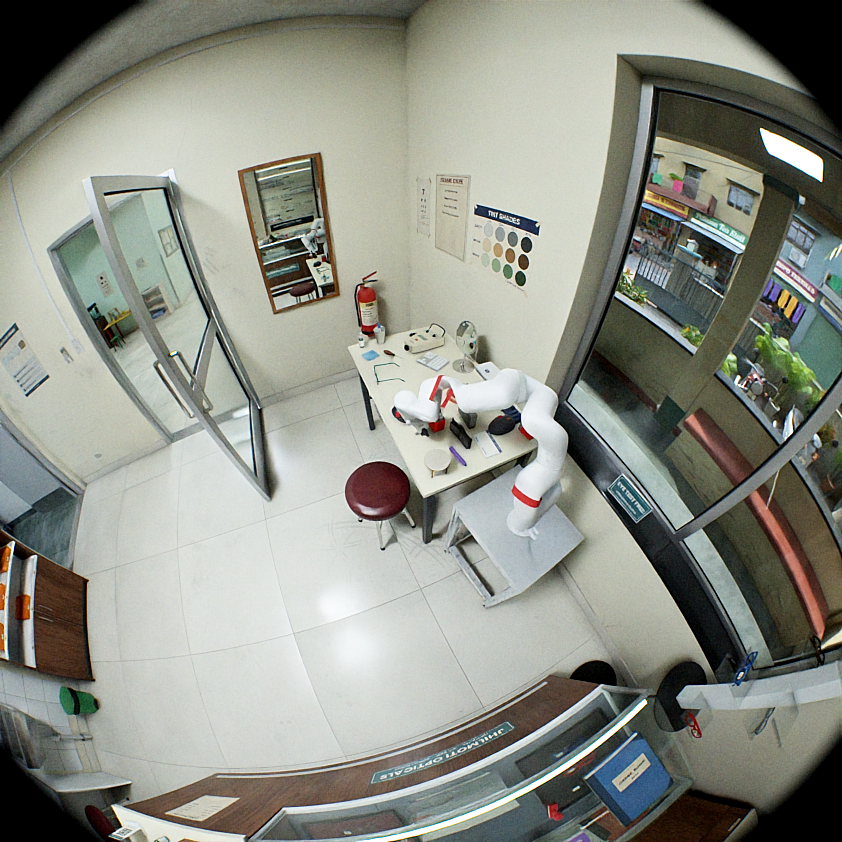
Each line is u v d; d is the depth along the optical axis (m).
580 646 1.239
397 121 1.158
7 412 0.774
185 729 0.763
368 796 0.452
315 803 0.406
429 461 1.094
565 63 0.310
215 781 0.471
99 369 1.351
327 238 1.649
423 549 1.683
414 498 1.905
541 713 0.721
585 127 0.461
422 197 1.485
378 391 1.448
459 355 1.640
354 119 1.067
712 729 0.377
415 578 1.570
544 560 0.994
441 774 0.530
